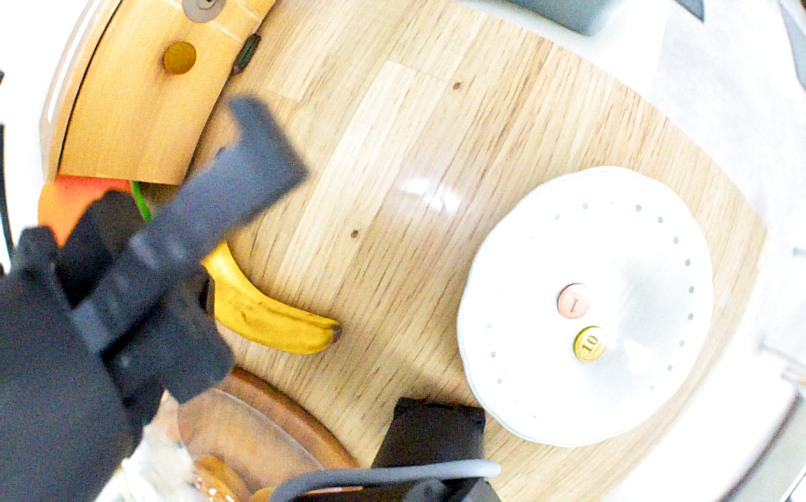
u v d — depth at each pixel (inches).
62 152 3.51
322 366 6.95
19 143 4.18
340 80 6.38
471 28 5.52
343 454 6.64
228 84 7.31
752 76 21.49
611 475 5.11
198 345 2.41
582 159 5.18
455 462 3.89
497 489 5.98
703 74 27.01
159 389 2.98
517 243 4.85
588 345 5.02
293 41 6.67
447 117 5.83
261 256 7.20
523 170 5.52
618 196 4.31
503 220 4.82
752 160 25.05
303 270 6.89
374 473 3.61
